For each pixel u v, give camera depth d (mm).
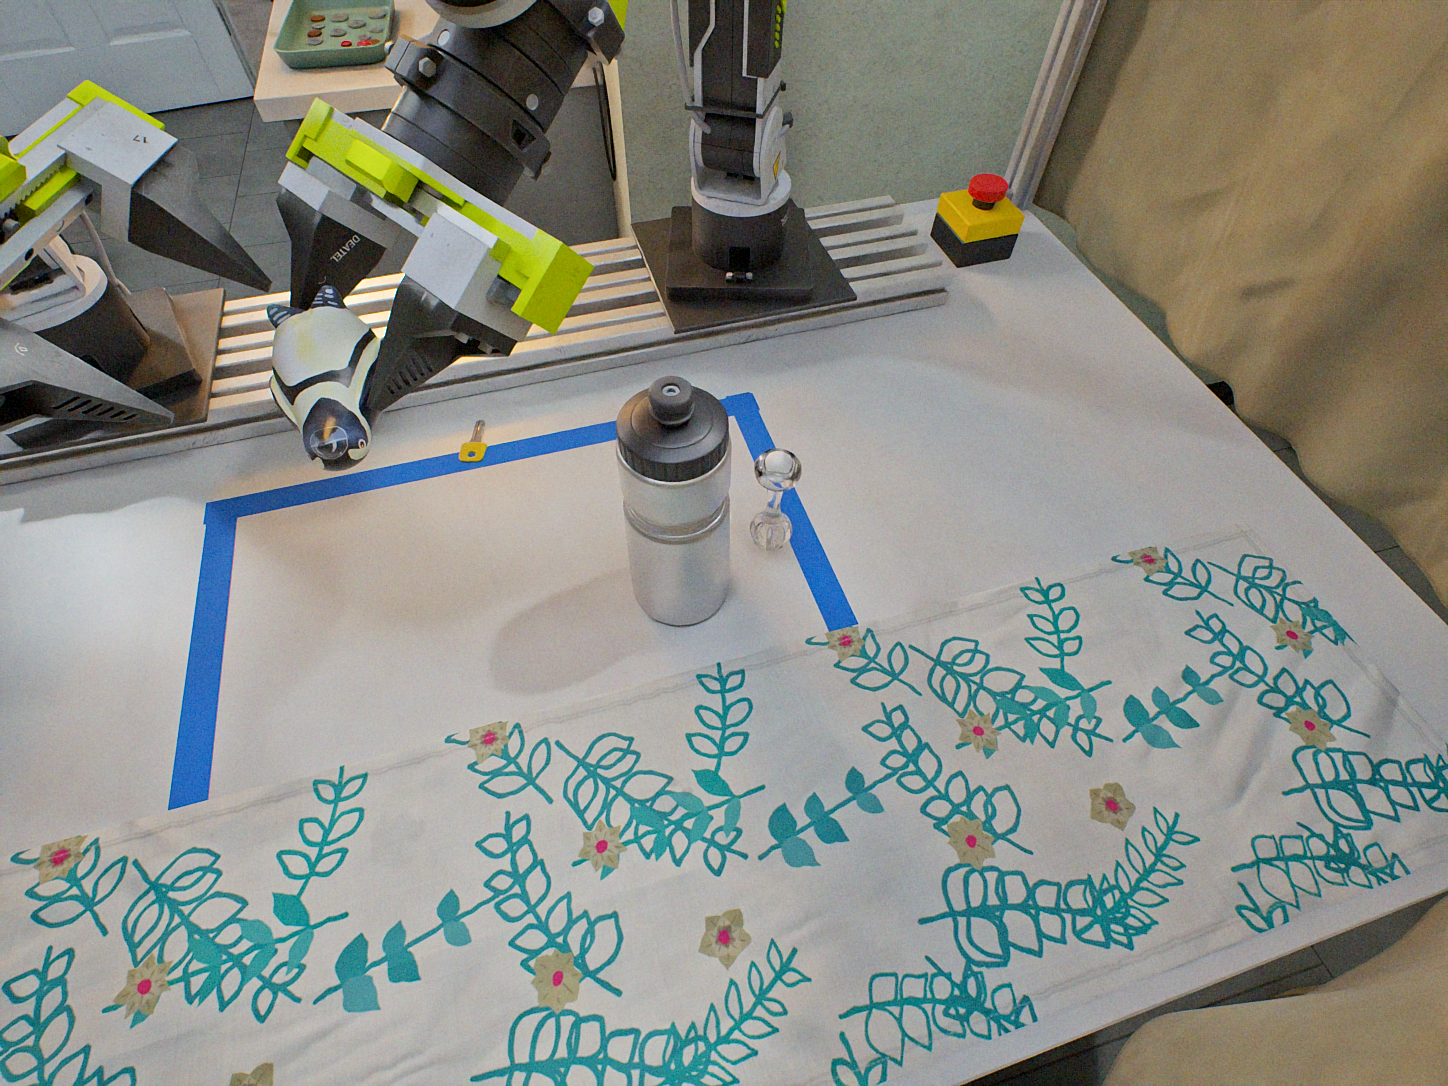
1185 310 748
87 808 482
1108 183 801
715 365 741
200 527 617
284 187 352
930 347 760
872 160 1086
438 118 302
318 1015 414
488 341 310
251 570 592
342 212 343
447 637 557
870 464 664
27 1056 403
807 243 763
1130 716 523
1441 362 539
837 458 668
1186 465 665
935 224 862
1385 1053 244
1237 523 626
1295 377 648
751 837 473
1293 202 618
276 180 2513
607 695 530
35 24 2482
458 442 677
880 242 802
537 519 625
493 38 297
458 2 274
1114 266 821
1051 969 430
